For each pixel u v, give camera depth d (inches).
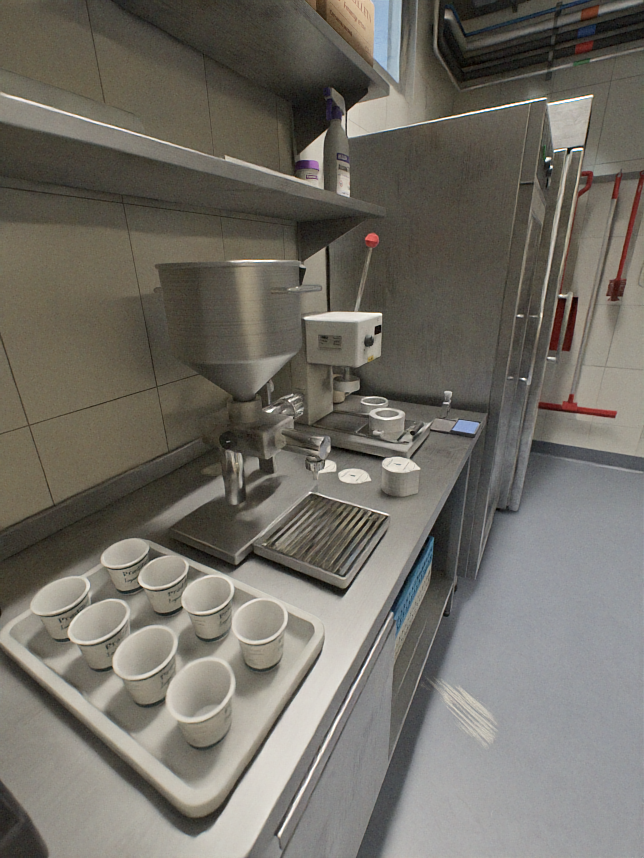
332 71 39.98
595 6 82.81
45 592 22.02
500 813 42.07
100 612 21.05
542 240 71.46
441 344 56.39
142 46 32.02
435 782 44.74
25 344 28.34
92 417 33.47
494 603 68.15
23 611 24.05
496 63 95.80
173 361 39.72
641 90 85.40
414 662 49.91
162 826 14.54
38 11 25.89
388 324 59.33
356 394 66.06
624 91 86.70
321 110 47.01
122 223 32.97
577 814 41.83
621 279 94.77
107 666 19.78
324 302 63.20
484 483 60.16
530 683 55.01
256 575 26.40
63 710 18.51
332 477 38.54
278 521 30.08
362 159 53.56
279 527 29.32
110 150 20.40
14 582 26.36
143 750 15.82
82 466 33.41
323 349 42.08
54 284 29.32
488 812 42.17
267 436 26.78
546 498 98.15
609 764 45.92
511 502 90.30
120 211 32.66
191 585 21.95
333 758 24.08
